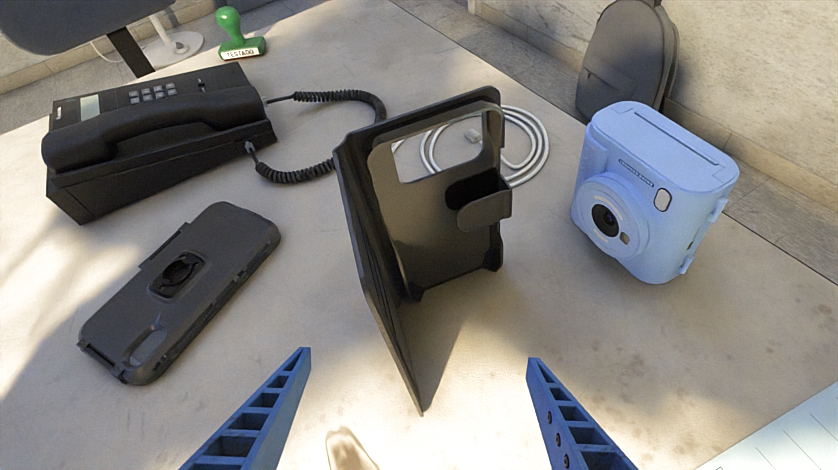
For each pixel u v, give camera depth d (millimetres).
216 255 368
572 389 281
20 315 377
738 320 294
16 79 2224
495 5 1957
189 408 306
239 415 125
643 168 265
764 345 282
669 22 1182
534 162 405
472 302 328
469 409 282
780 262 316
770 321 291
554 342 301
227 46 597
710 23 1222
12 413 321
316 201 415
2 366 347
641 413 267
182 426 299
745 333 289
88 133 402
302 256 376
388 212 262
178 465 284
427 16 2154
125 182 426
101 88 2132
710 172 252
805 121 1144
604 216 308
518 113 456
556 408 135
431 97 493
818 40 1035
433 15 2152
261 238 373
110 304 350
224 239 378
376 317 174
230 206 402
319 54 584
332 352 318
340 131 476
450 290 337
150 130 423
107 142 407
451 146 438
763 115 1225
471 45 1939
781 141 1219
